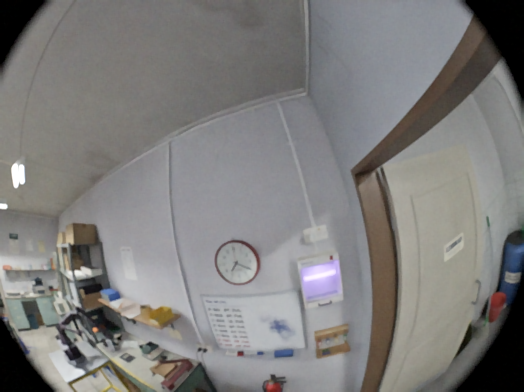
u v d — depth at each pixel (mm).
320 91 694
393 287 470
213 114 1034
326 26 333
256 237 844
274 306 741
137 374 414
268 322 727
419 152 671
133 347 723
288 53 636
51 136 475
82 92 417
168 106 835
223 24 431
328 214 777
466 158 356
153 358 647
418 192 470
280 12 397
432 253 399
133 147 1099
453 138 567
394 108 255
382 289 486
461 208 355
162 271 949
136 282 998
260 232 844
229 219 896
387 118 297
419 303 362
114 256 1112
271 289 775
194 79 703
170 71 600
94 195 1370
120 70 455
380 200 563
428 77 117
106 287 1111
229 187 928
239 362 705
